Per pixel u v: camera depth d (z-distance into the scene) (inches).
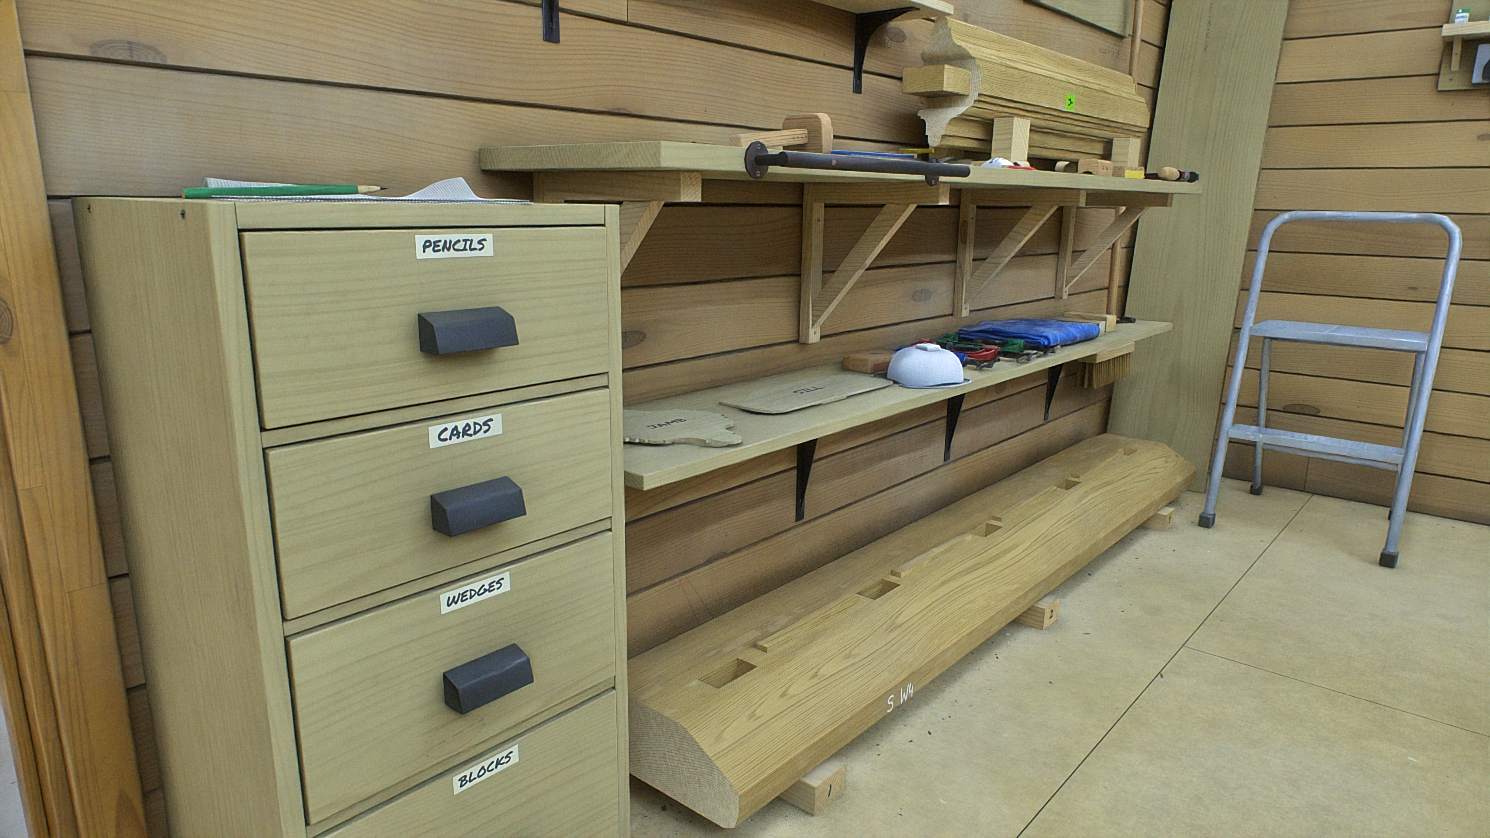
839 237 64.90
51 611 32.04
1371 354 100.37
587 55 46.05
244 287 25.14
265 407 25.73
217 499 27.02
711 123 53.61
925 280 74.93
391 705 30.36
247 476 25.81
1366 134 97.30
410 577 30.11
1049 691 62.33
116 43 31.29
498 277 30.76
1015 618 72.64
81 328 31.87
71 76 30.51
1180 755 55.31
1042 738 56.84
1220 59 102.27
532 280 31.82
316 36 36.14
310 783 28.63
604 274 34.21
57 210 30.82
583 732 37.34
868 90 64.63
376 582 29.21
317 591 27.77
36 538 31.36
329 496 27.56
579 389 34.47
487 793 34.06
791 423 48.33
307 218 25.93
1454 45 89.53
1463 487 97.17
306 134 36.47
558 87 45.06
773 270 59.95
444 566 31.02
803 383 57.28
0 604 32.39
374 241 27.32
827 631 56.56
